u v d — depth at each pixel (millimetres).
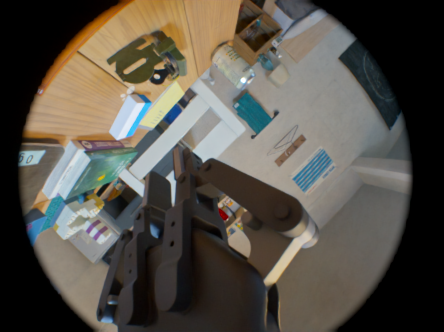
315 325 1330
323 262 1819
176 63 247
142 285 71
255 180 64
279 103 2004
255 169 2107
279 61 1935
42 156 203
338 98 2000
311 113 2024
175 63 246
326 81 1971
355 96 1997
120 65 205
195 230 76
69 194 297
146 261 83
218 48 419
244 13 1733
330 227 2113
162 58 220
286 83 1972
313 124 2042
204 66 464
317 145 2078
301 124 2041
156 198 125
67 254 1565
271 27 1630
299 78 1965
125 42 201
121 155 374
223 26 357
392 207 1555
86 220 466
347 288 1380
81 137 279
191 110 539
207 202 105
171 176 584
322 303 1463
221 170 80
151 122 469
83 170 282
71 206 381
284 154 2068
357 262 1494
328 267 1721
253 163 2096
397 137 2074
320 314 1387
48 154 212
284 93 1988
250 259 58
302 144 2074
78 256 1656
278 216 50
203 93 520
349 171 2129
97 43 168
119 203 1920
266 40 1860
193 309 54
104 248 1610
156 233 116
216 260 59
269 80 1829
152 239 97
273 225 51
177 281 54
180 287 54
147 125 463
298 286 1832
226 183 74
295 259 2180
